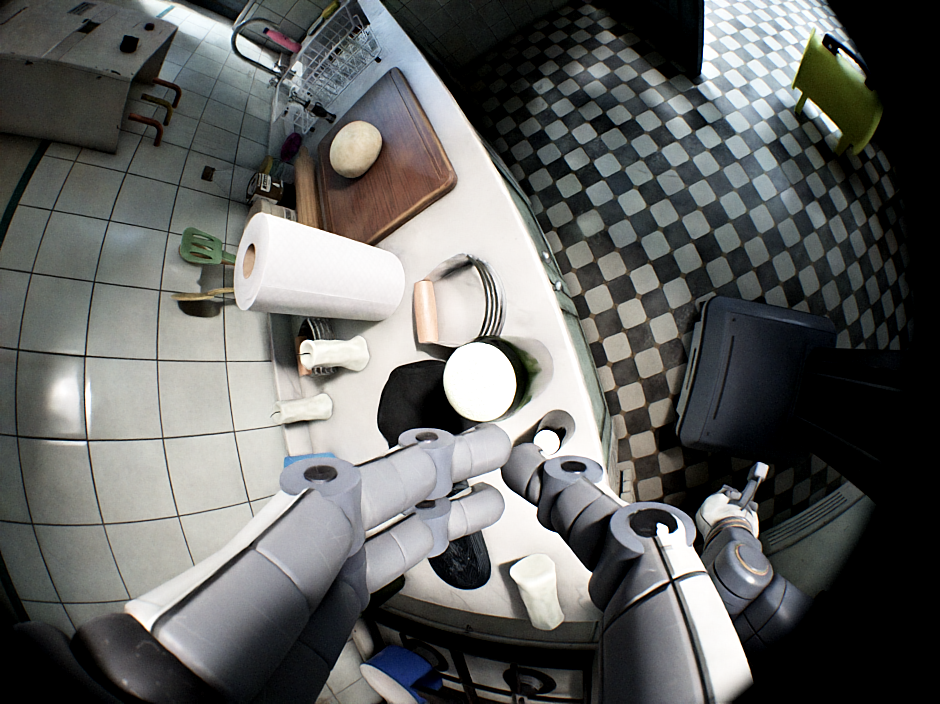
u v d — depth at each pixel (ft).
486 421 0.713
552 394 0.993
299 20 3.271
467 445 0.249
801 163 1.176
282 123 3.087
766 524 1.065
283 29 3.335
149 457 1.132
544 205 3.808
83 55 0.662
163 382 1.386
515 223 1.161
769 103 1.347
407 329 1.482
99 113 1.049
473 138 1.329
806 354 0.969
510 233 1.173
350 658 1.175
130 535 0.807
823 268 1.091
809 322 1.013
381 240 1.662
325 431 1.858
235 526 1.316
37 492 0.467
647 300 2.833
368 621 1.387
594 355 3.208
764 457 1.172
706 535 0.450
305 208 2.000
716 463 1.908
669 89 2.471
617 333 3.048
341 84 2.192
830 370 0.598
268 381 1.974
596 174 3.316
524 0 3.399
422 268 1.460
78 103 0.867
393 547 0.188
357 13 3.039
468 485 1.141
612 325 3.100
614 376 3.007
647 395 2.698
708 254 2.323
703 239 2.366
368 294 1.348
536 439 0.831
